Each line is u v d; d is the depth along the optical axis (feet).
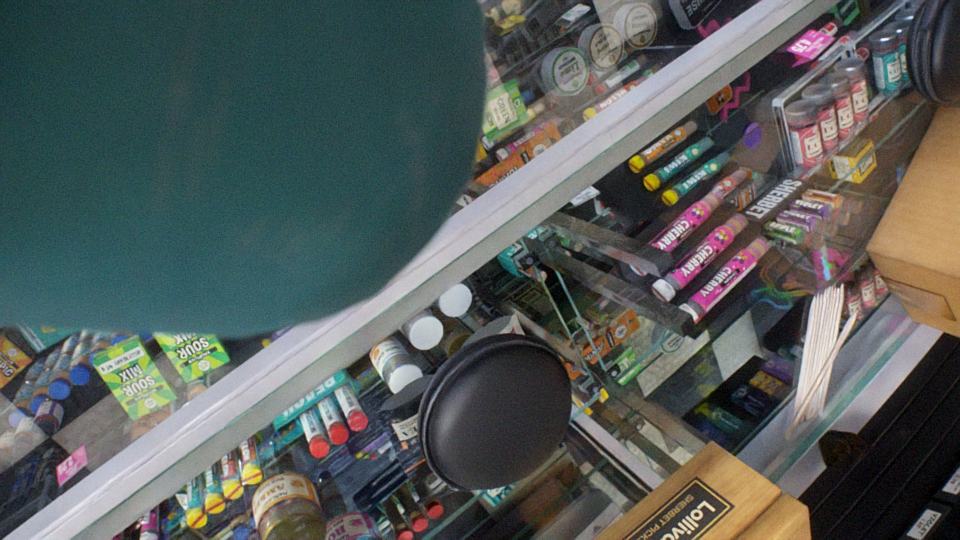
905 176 1.331
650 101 0.917
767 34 0.998
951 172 1.244
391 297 0.809
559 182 0.882
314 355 0.782
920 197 1.279
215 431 0.748
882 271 1.385
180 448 0.733
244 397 0.754
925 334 1.648
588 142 0.885
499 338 0.840
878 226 1.333
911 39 1.163
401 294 0.815
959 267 1.147
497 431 0.819
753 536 1.043
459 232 0.828
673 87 0.929
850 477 5.505
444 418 0.797
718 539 1.067
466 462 0.817
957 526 4.460
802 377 1.347
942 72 1.135
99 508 0.704
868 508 5.177
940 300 1.300
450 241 0.826
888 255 1.284
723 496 1.138
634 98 0.926
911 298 1.410
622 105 0.925
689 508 1.146
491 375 0.803
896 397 5.918
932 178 1.275
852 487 5.416
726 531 1.074
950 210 1.212
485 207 0.849
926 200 1.265
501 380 0.806
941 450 5.229
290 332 0.808
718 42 0.962
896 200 1.324
